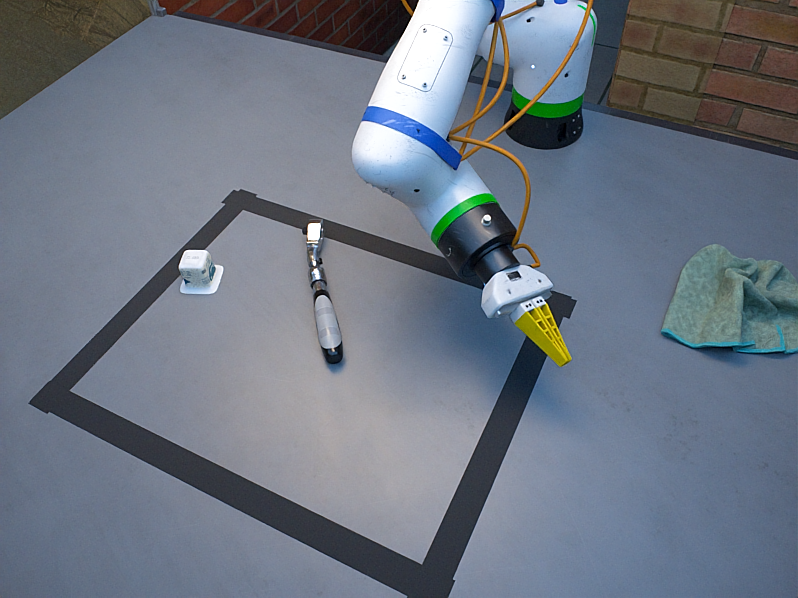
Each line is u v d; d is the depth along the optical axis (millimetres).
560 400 893
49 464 863
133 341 990
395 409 895
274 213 1162
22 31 1378
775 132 1473
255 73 1468
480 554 765
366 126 769
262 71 1472
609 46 3067
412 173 770
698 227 1096
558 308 996
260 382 933
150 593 751
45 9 1409
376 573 755
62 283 1075
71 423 902
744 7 1321
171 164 1267
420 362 944
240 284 1056
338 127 1321
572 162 1219
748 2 1313
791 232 1079
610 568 748
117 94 1439
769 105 1436
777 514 778
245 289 1049
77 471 854
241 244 1115
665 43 1445
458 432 869
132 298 1046
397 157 754
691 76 1470
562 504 799
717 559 748
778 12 1301
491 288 823
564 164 1216
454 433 868
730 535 765
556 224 1114
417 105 749
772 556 747
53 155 1304
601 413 877
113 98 1429
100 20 1545
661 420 867
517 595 733
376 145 755
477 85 1398
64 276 1085
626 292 1011
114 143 1320
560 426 868
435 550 770
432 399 903
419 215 889
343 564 764
